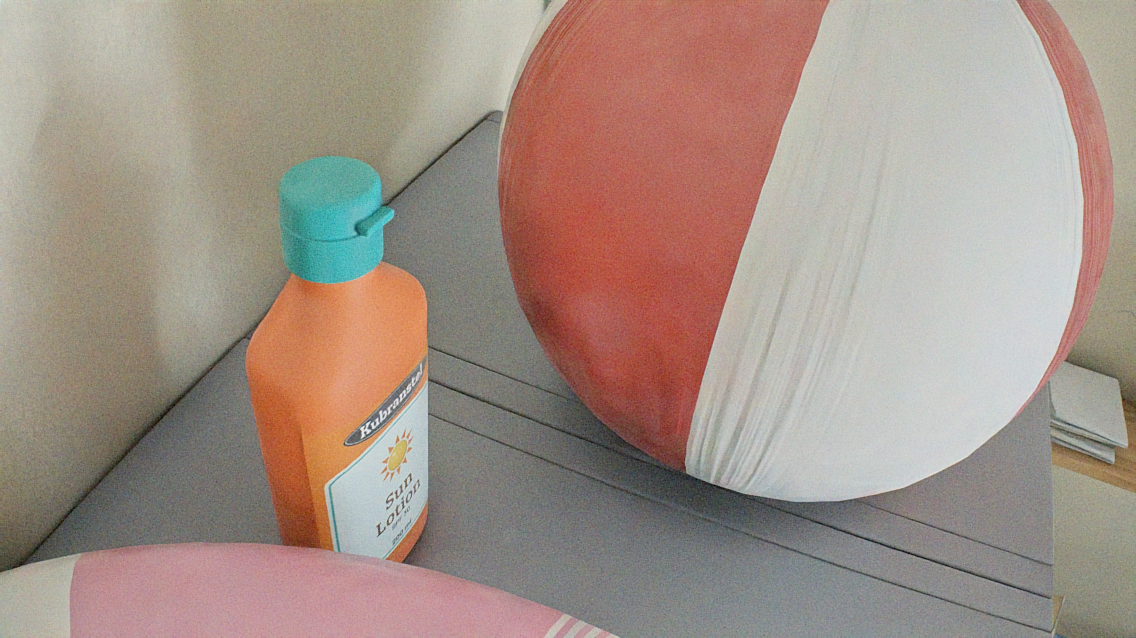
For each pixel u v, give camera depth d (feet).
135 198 1.068
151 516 1.112
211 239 1.263
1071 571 4.046
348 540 0.962
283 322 0.823
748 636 1.078
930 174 0.746
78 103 0.909
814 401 0.848
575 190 0.898
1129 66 2.650
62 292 0.986
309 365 0.808
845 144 0.755
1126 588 3.951
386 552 1.043
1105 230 0.875
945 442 0.901
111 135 0.983
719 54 0.794
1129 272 3.081
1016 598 1.143
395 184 1.795
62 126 0.897
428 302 1.537
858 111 0.751
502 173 1.077
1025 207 0.764
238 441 1.241
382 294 0.858
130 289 1.116
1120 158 2.855
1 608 0.634
